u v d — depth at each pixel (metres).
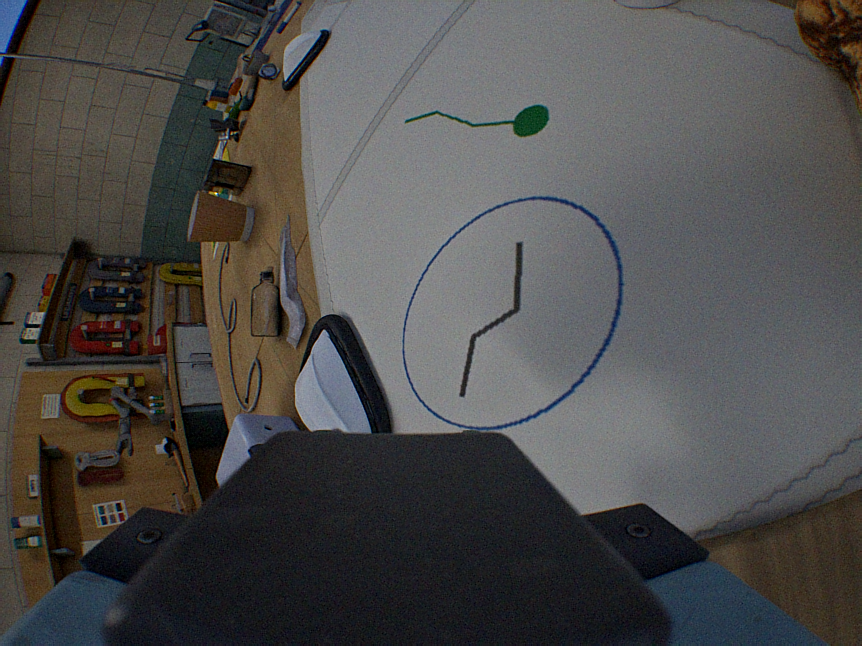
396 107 0.266
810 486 0.088
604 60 0.142
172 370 1.566
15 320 1.311
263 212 0.504
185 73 1.538
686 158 0.124
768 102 0.091
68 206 1.668
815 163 0.083
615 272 0.152
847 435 0.080
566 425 0.169
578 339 0.166
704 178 0.120
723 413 0.119
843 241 0.081
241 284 0.574
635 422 0.145
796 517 0.086
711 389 0.123
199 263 2.882
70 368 1.501
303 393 0.266
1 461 0.831
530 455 0.183
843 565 0.061
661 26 0.115
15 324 1.300
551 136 0.170
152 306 2.301
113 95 1.311
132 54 1.165
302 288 0.376
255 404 0.507
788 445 0.098
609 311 0.155
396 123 0.264
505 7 0.182
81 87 1.089
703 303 0.125
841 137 0.071
